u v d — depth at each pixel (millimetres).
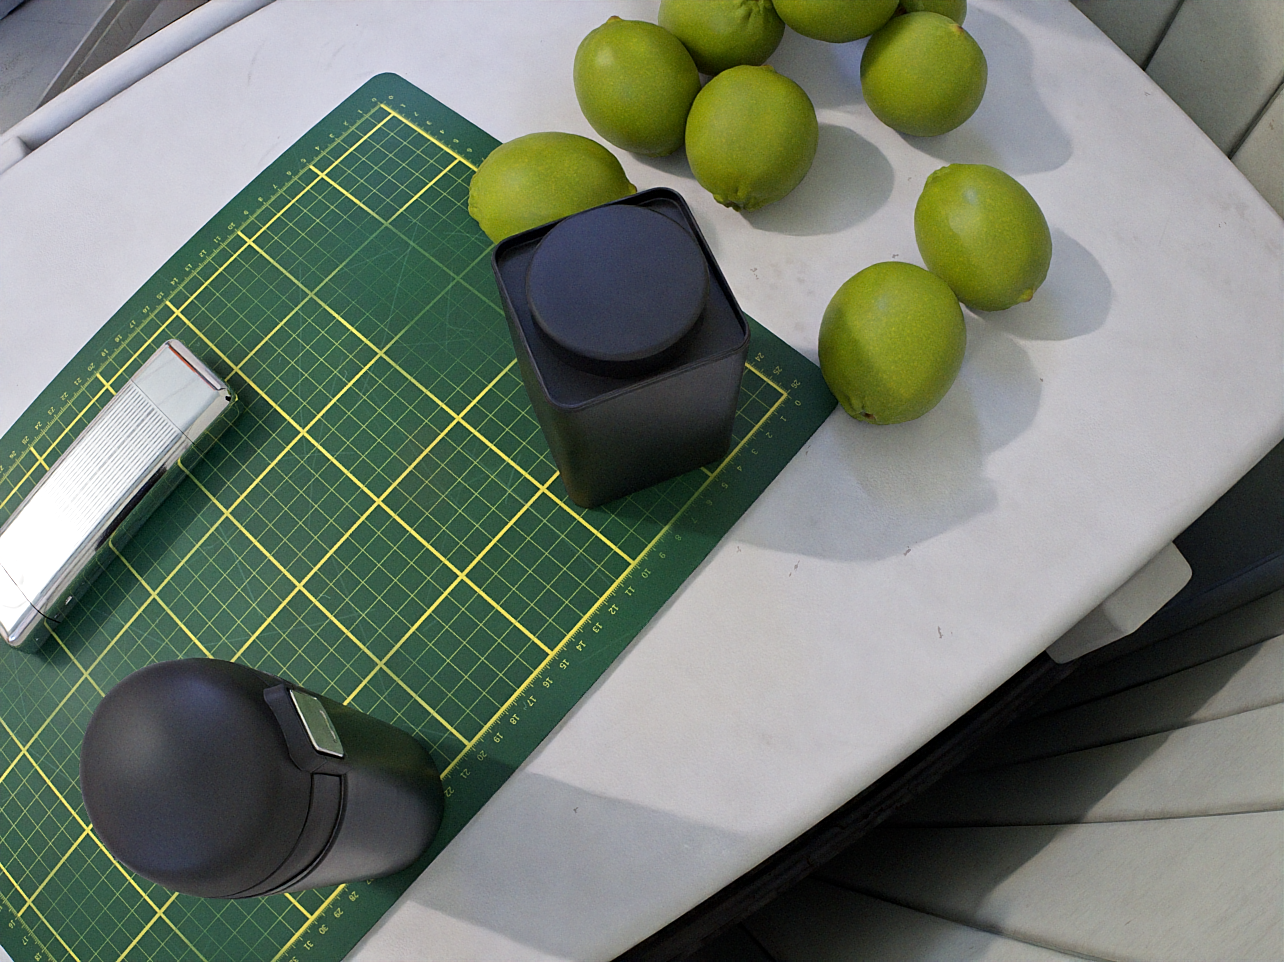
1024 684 1122
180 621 421
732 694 418
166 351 433
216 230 481
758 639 425
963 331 417
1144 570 511
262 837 223
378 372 457
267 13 532
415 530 435
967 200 427
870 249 481
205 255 477
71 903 381
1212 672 601
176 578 427
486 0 531
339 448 446
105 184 496
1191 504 446
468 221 481
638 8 529
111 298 474
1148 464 449
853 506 443
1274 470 745
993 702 1188
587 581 429
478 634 422
